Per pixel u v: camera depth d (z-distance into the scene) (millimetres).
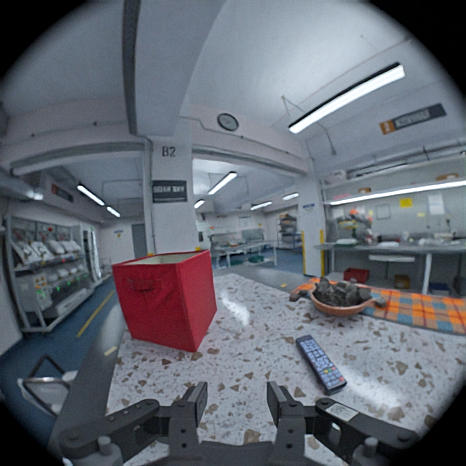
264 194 4245
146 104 761
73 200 2716
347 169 3789
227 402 187
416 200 1034
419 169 887
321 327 370
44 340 824
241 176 4582
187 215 1352
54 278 1422
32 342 676
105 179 2987
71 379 237
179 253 615
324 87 1093
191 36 322
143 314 364
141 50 330
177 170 1301
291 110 1660
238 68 984
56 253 1610
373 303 384
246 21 425
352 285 410
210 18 228
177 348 352
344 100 789
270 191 3937
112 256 5171
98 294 2801
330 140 2013
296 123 1303
